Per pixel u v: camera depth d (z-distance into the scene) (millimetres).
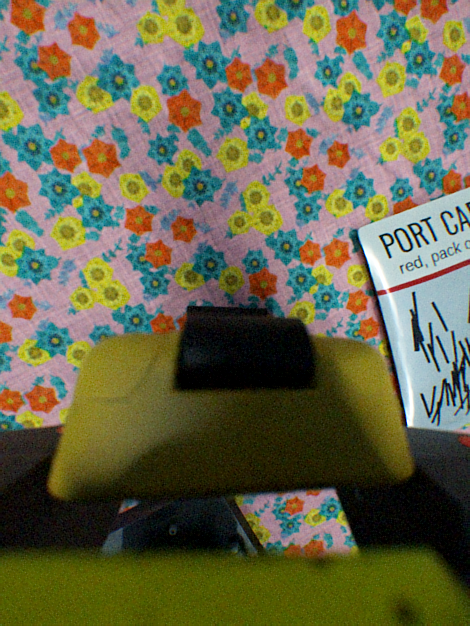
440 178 163
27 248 142
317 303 168
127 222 146
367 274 169
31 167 135
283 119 146
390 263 152
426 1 144
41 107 131
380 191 160
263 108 143
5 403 156
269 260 159
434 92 153
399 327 160
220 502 169
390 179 159
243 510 191
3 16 123
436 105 155
